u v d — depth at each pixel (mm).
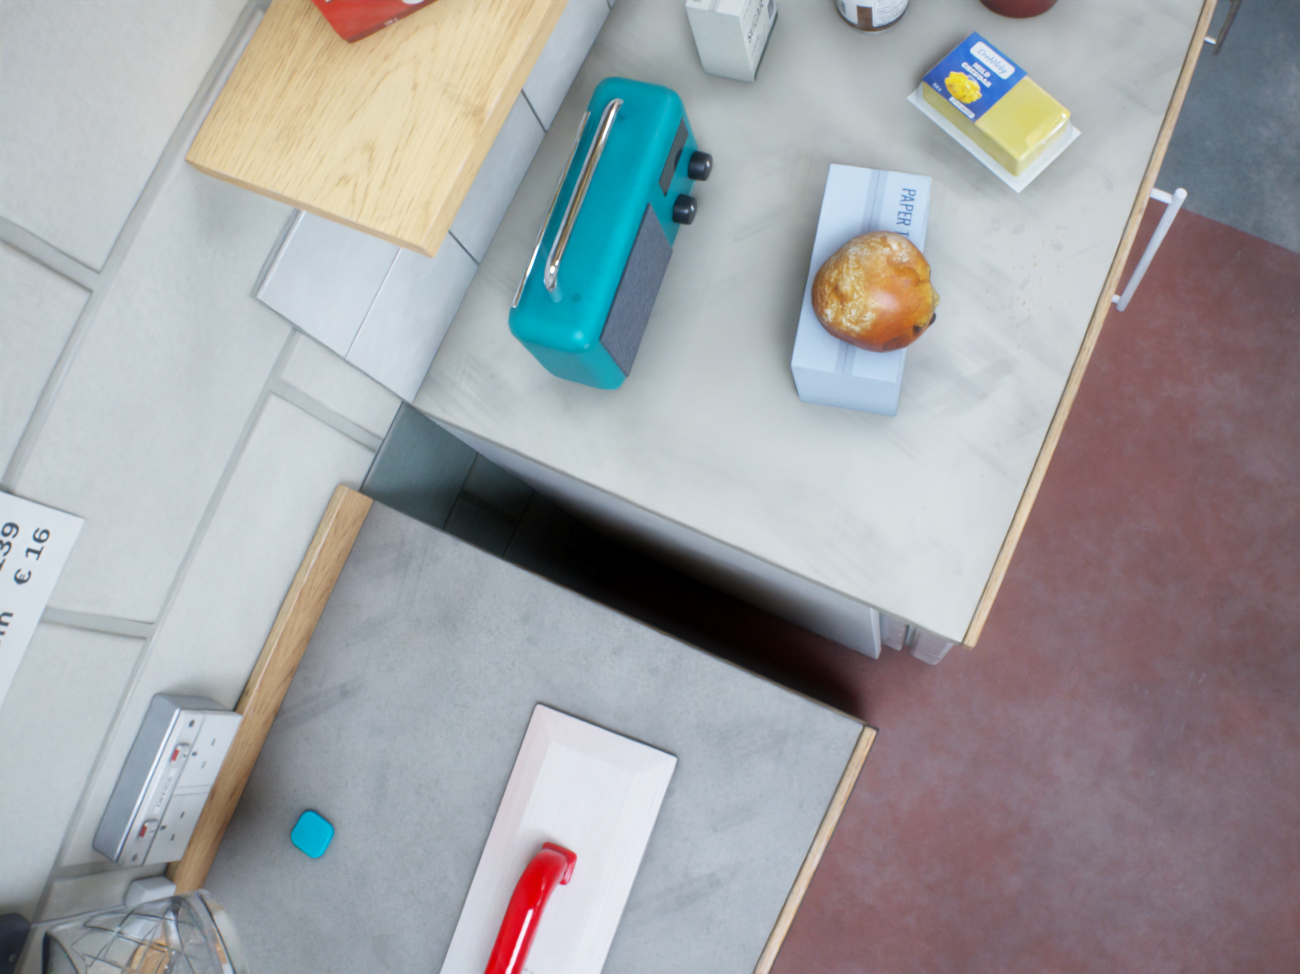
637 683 1044
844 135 1112
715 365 1089
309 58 716
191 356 813
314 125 704
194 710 935
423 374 1135
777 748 1010
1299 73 1946
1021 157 1035
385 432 1128
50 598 762
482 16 697
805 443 1059
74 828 882
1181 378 1883
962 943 1772
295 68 717
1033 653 1843
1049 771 1801
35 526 719
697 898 996
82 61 613
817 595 1175
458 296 1138
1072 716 1811
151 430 802
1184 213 1937
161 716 914
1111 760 1786
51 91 601
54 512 732
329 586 1107
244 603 1006
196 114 721
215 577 948
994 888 1781
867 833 1835
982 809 1809
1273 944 1679
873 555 1028
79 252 672
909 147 1098
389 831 1058
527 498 1559
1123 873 1747
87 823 894
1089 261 1043
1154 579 1829
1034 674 1836
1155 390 1888
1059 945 1743
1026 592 1864
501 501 1478
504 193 1141
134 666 884
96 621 825
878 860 1823
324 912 1054
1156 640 1809
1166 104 1059
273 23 729
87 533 776
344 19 686
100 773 889
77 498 754
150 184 711
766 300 1093
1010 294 1051
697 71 1156
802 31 1144
